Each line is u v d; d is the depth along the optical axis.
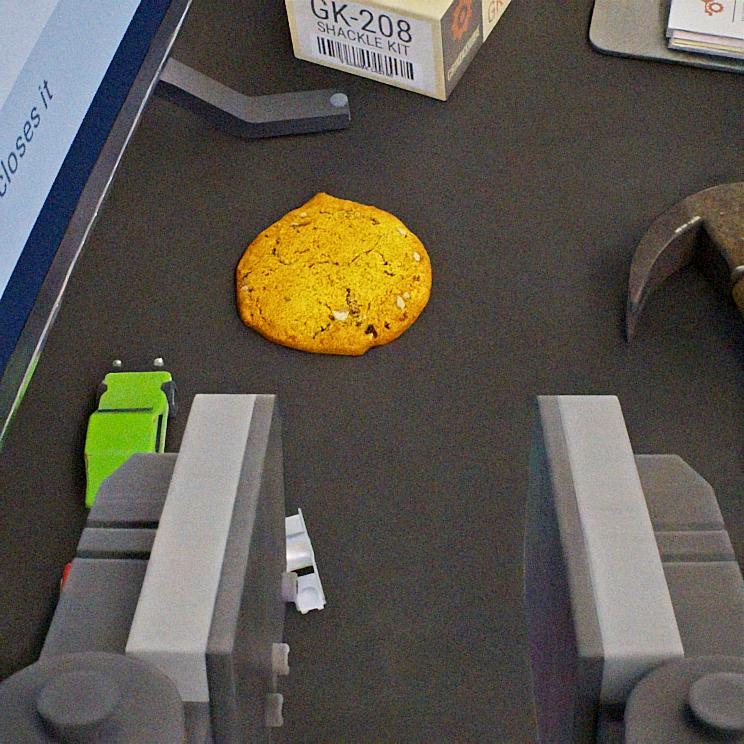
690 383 0.575
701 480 0.110
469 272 0.617
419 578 0.537
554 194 0.638
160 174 0.667
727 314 0.592
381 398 0.585
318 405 0.586
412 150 0.660
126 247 0.643
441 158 0.656
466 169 0.651
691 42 0.669
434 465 0.565
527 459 0.562
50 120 0.523
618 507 0.100
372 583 0.538
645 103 0.665
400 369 0.592
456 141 0.661
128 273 0.634
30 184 0.515
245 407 0.114
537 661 0.112
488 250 0.623
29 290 0.528
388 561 0.543
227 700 0.087
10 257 0.507
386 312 0.597
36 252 0.529
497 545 0.542
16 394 0.532
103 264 0.639
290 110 0.662
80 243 0.571
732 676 0.079
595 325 0.595
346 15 0.659
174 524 0.099
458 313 0.605
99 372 0.605
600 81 0.676
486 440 0.569
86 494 0.552
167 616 0.089
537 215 0.632
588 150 0.651
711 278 0.597
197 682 0.087
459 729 0.502
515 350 0.592
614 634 0.087
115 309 0.624
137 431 0.554
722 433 0.560
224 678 0.087
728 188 0.594
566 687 0.091
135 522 0.106
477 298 0.609
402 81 0.679
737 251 0.574
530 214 0.632
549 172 0.645
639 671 0.086
